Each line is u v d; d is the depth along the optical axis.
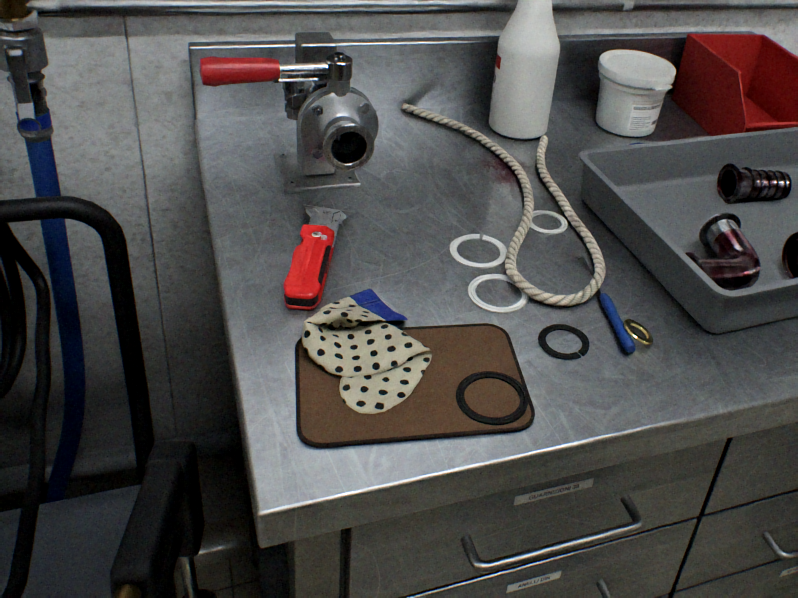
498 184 1.030
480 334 0.779
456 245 0.902
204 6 1.021
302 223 0.906
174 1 1.008
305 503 0.602
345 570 0.716
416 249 0.890
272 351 0.731
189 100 1.104
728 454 0.803
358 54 1.113
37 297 0.930
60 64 1.022
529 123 1.125
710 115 1.225
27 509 0.753
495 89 1.123
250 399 0.680
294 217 0.914
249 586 1.504
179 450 0.777
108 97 1.064
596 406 0.720
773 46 1.284
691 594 0.936
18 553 0.699
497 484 0.670
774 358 0.805
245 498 1.465
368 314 0.762
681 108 1.302
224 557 1.546
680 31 1.333
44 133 0.919
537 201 1.006
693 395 0.747
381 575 0.705
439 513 0.688
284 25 1.096
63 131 1.066
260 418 0.664
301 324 0.765
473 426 0.680
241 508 1.556
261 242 0.867
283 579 1.307
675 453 0.768
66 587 0.881
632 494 0.779
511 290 0.848
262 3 1.046
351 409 0.680
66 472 1.240
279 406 0.677
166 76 1.076
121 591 0.627
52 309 1.196
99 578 0.893
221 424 1.428
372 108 0.834
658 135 1.208
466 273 0.863
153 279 1.229
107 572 0.900
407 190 0.992
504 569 0.775
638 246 0.911
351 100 0.819
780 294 0.822
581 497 0.751
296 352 0.729
